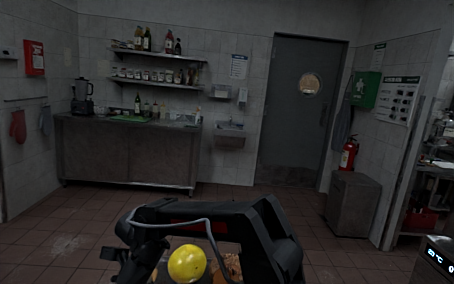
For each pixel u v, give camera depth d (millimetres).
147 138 2892
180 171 2999
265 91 3370
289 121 3583
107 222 2449
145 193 3110
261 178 3766
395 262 2337
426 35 2163
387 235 2445
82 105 2874
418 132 2215
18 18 2193
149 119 3028
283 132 3617
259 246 321
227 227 368
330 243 2515
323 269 2139
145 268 493
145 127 2817
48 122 2588
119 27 3123
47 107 2553
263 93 3375
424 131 2213
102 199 2861
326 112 3517
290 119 3577
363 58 3087
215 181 3640
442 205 3334
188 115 3387
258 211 370
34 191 2604
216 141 3187
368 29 3039
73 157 2889
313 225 2812
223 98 3371
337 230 2602
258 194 3439
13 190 2322
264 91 3370
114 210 2667
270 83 3451
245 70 3297
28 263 1858
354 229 2596
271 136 3624
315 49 3370
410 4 2386
